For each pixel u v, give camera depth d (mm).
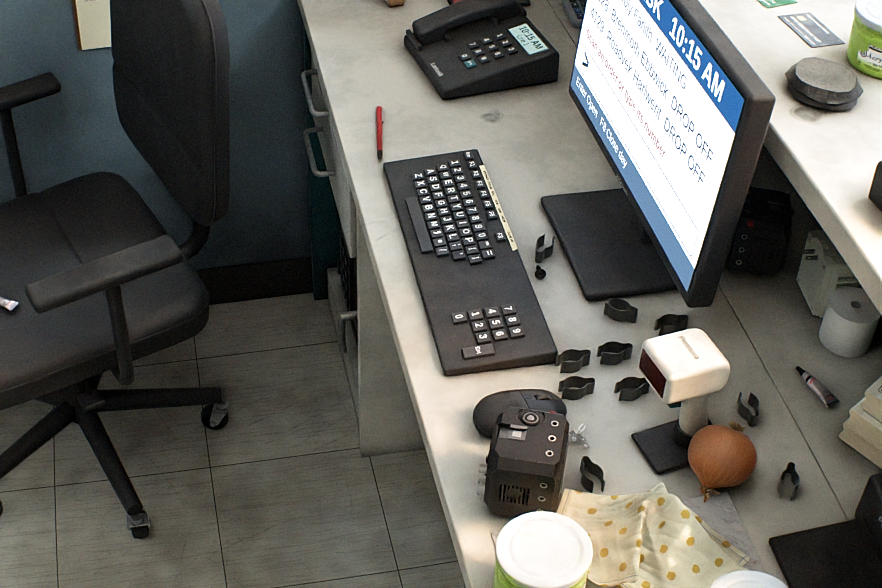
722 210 1407
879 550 1320
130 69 2115
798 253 1742
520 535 1263
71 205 2261
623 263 1692
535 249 1732
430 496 2380
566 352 1559
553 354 1552
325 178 2577
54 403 2368
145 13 1972
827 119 1439
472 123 1961
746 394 1531
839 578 1304
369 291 2173
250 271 2731
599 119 1737
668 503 1346
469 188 1793
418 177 1817
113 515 2318
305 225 2686
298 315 2750
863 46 1506
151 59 2010
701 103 1426
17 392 1955
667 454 1445
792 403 1520
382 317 2218
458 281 1654
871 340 1583
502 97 2020
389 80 2051
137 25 2022
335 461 2440
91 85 2351
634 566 1297
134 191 2312
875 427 1402
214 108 1879
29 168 2440
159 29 1935
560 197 1799
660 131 1543
